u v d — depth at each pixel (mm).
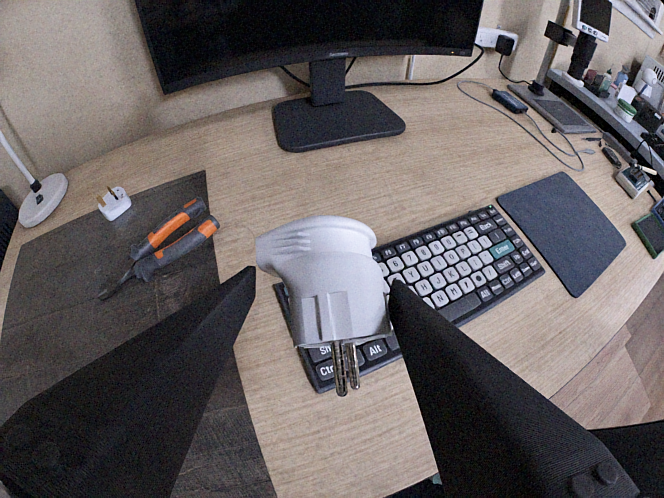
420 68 638
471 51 429
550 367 254
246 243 356
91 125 461
